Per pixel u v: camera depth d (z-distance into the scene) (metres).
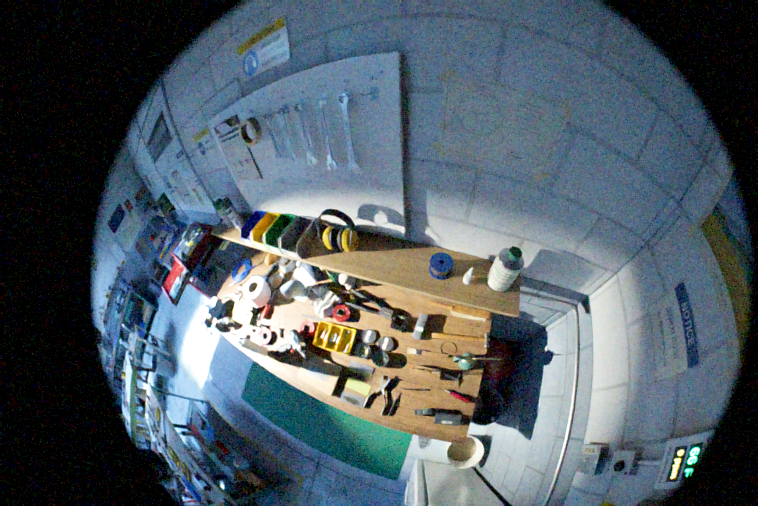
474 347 0.948
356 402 0.793
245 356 1.614
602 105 0.211
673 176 0.204
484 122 0.371
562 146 0.347
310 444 1.263
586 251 0.573
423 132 0.434
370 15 0.164
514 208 0.553
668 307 0.287
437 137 0.438
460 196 0.579
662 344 0.279
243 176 0.621
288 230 0.751
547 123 0.316
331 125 0.422
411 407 0.797
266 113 0.361
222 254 1.268
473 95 0.321
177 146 0.437
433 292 0.698
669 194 0.250
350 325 0.984
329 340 0.935
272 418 1.329
